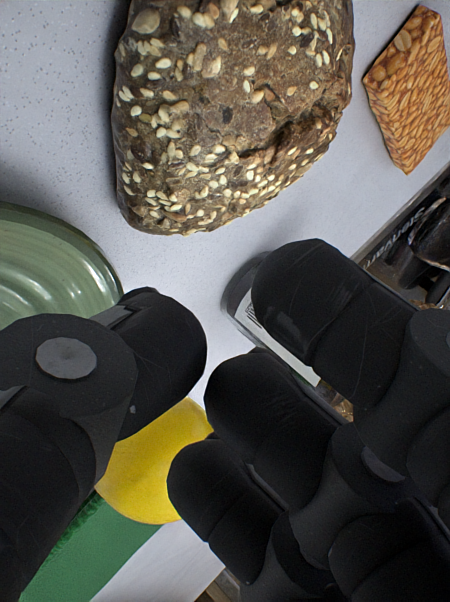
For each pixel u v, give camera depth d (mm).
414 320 77
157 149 192
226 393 96
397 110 324
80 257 205
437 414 72
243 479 109
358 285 80
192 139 188
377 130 359
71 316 89
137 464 274
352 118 327
